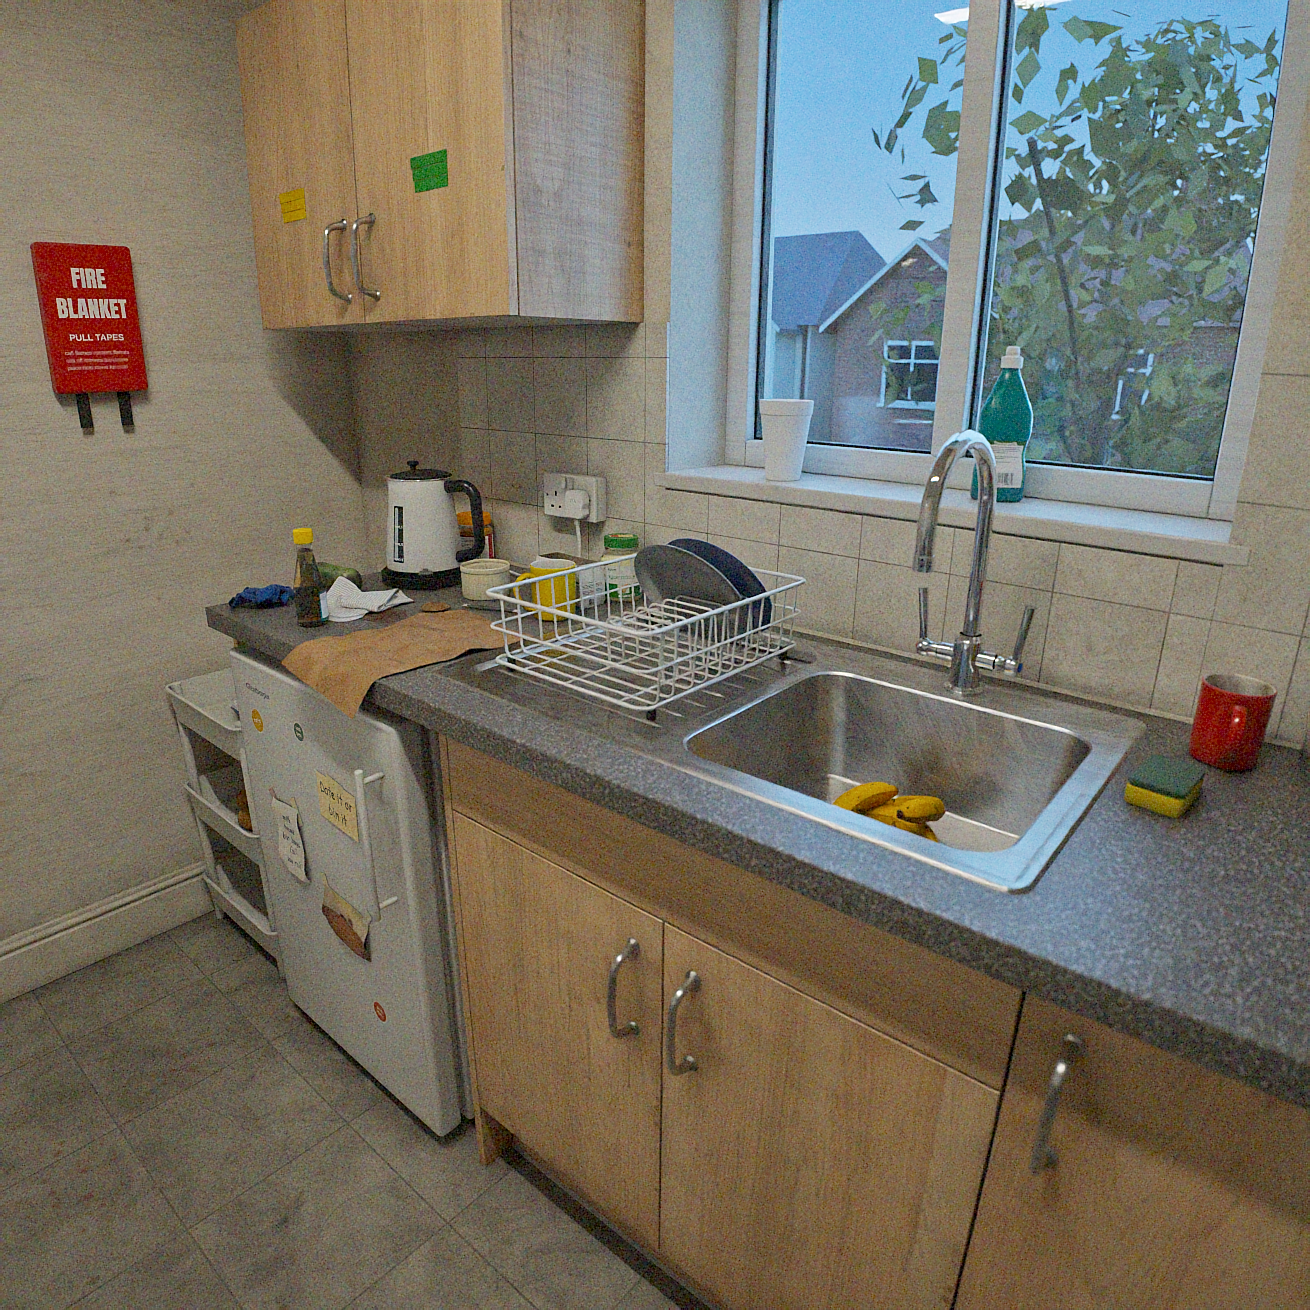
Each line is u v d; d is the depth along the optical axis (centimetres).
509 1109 135.2
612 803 93.6
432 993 139.1
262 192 166.6
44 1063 164.8
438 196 133.3
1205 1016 58.5
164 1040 172.8
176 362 183.2
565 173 131.1
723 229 153.6
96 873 192.8
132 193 168.6
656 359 151.1
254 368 196.6
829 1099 88.9
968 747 114.9
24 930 182.7
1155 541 106.7
